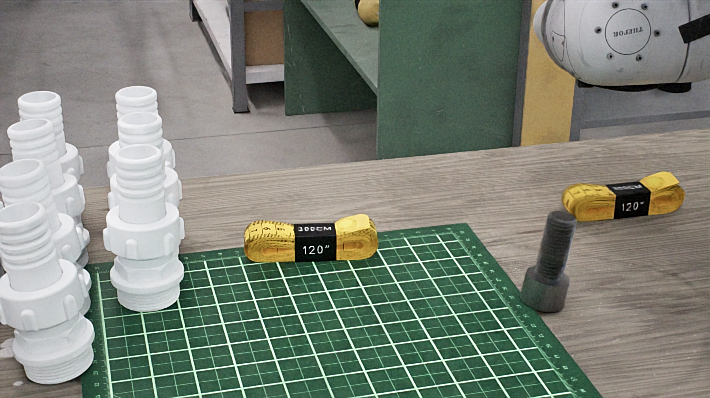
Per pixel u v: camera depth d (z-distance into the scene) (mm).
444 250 849
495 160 1012
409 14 2234
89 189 950
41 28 4075
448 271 820
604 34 742
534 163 1007
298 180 970
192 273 814
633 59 747
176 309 769
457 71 2311
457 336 741
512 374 702
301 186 959
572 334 752
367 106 3370
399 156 2359
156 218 745
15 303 663
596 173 988
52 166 787
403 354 721
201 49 3876
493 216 910
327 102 3332
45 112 830
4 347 732
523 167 999
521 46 2312
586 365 719
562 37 768
